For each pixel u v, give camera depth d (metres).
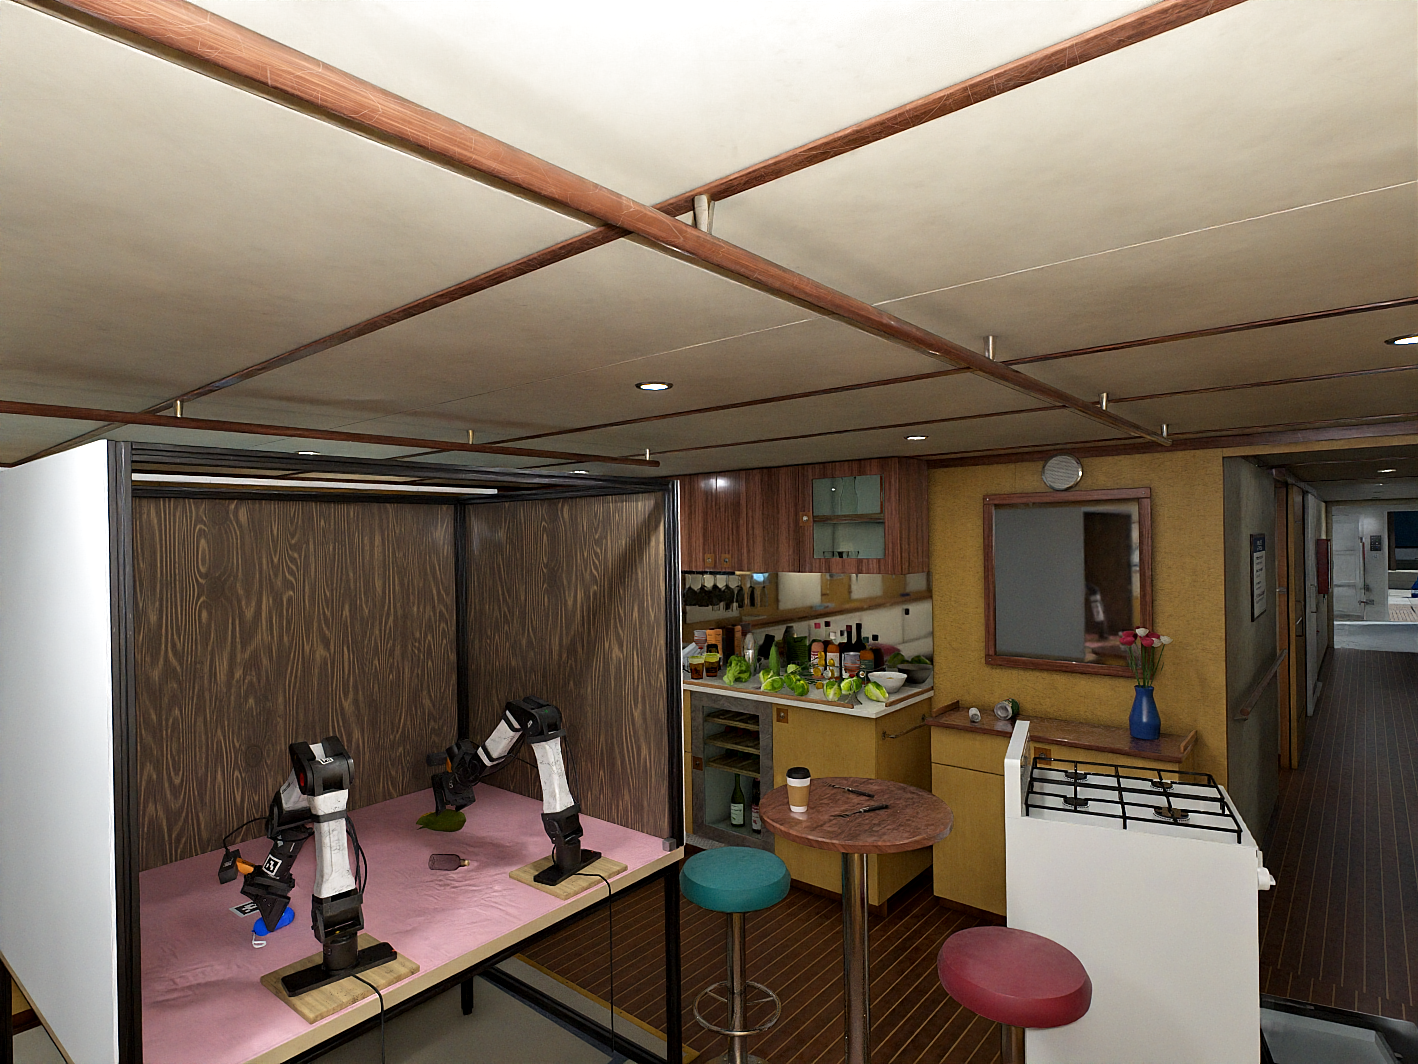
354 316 1.233
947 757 3.429
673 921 2.137
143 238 0.907
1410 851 4.029
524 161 0.622
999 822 3.285
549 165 0.643
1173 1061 1.969
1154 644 3.041
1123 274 1.092
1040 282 1.121
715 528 4.285
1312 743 6.067
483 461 3.531
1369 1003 2.753
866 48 0.574
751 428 2.593
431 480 4.584
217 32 0.456
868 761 3.403
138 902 1.175
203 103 0.631
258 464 1.313
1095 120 0.680
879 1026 2.669
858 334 1.396
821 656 3.944
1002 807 3.276
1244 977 1.902
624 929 3.360
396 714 2.606
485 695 2.729
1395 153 0.750
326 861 1.525
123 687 1.169
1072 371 1.751
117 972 1.154
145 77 0.595
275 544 2.314
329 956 1.500
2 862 1.632
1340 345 1.542
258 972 1.555
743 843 3.858
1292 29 0.560
